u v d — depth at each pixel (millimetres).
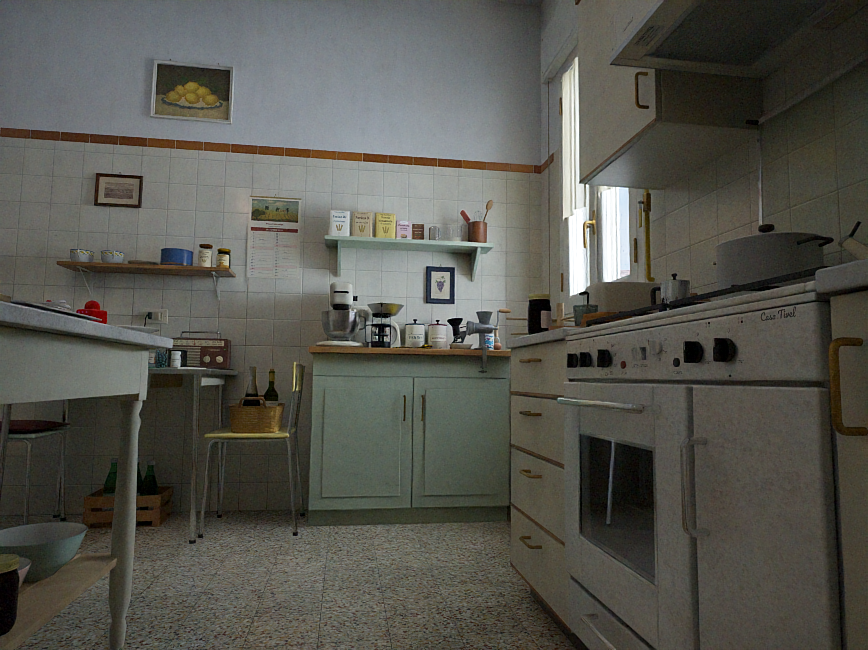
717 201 1833
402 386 2891
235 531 2687
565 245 3106
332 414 2824
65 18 3188
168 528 2724
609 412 1206
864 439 636
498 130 3515
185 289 3158
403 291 3339
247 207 3247
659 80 1597
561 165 3196
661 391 1010
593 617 1247
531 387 1774
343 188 3339
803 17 1369
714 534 869
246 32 3334
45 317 975
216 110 3264
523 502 1823
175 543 2483
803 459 705
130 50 3226
